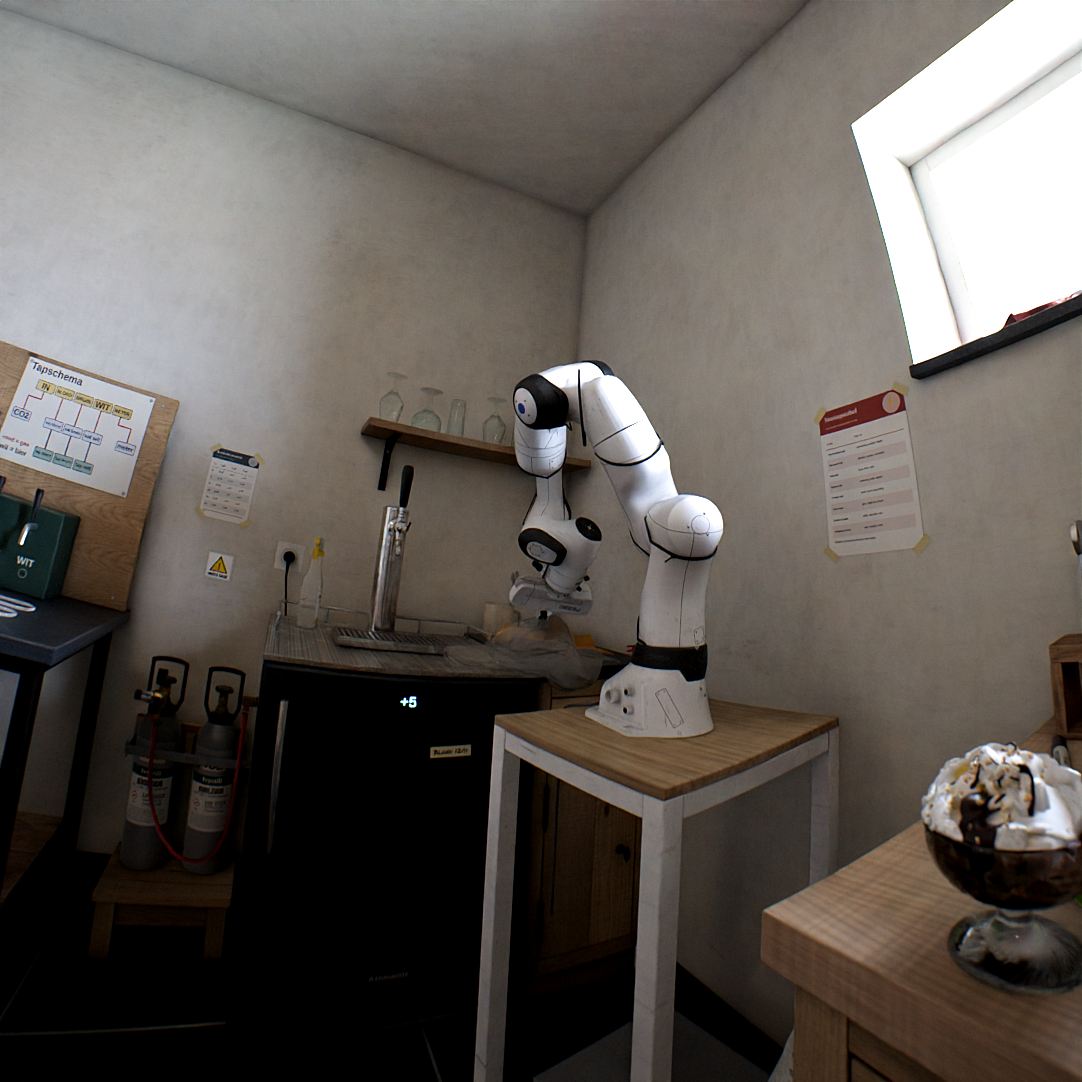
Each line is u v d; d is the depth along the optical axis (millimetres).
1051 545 599
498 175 2335
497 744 681
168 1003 470
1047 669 528
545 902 792
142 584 1095
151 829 737
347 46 1736
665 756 565
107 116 1546
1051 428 662
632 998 695
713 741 620
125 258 1429
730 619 1085
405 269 1984
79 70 1532
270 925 536
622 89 1898
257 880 571
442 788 820
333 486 1522
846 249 1162
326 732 777
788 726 665
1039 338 723
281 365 1595
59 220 1335
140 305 1407
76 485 1063
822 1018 172
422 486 1672
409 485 1378
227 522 1304
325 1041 493
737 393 1336
